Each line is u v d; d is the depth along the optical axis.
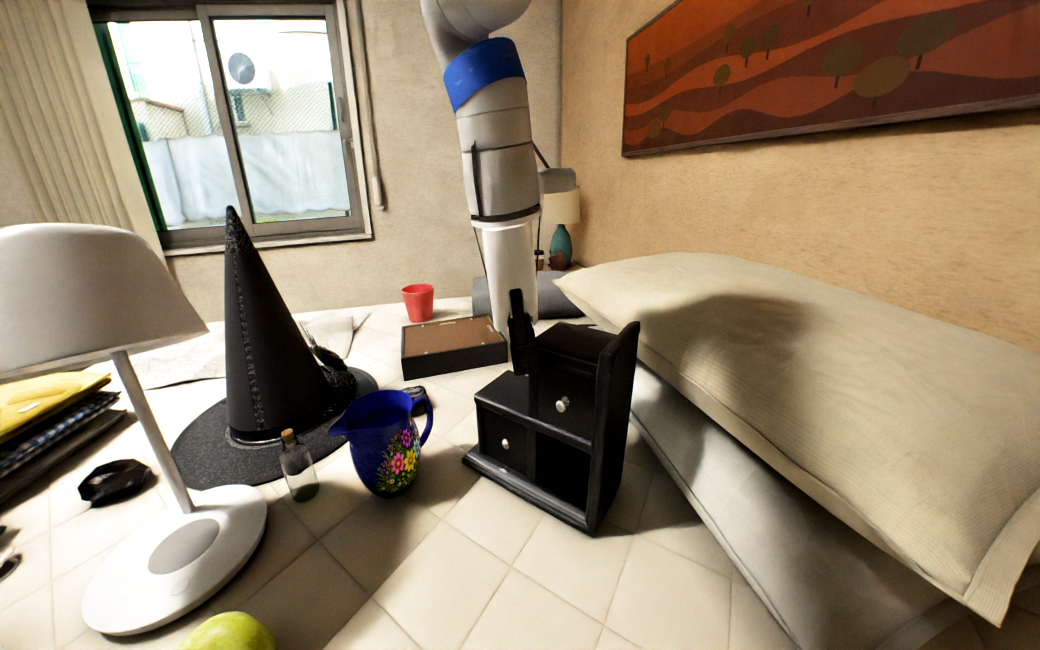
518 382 0.525
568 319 1.093
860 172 0.577
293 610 0.335
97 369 0.830
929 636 0.246
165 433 0.595
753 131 0.764
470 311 1.181
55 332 0.225
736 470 0.363
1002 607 0.152
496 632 0.322
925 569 0.177
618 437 0.419
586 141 1.764
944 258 0.474
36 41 1.322
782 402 0.279
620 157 1.441
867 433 0.230
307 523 0.433
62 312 0.231
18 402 0.495
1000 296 0.419
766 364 0.307
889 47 0.492
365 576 0.372
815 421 0.253
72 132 1.461
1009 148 0.397
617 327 0.528
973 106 0.408
